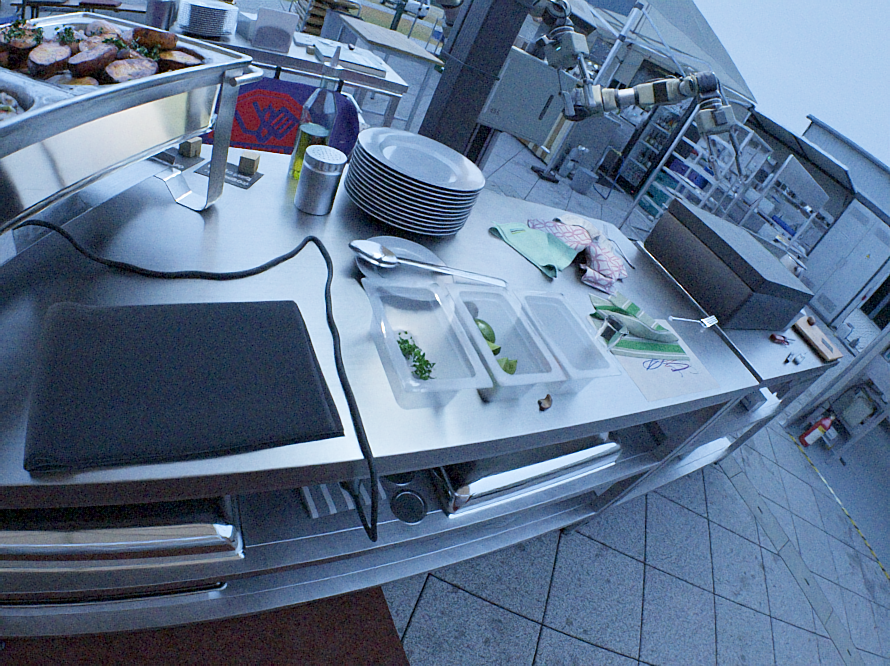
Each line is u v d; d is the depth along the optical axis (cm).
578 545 149.3
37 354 31.7
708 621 142.8
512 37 82.0
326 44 190.5
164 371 38.1
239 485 37.1
